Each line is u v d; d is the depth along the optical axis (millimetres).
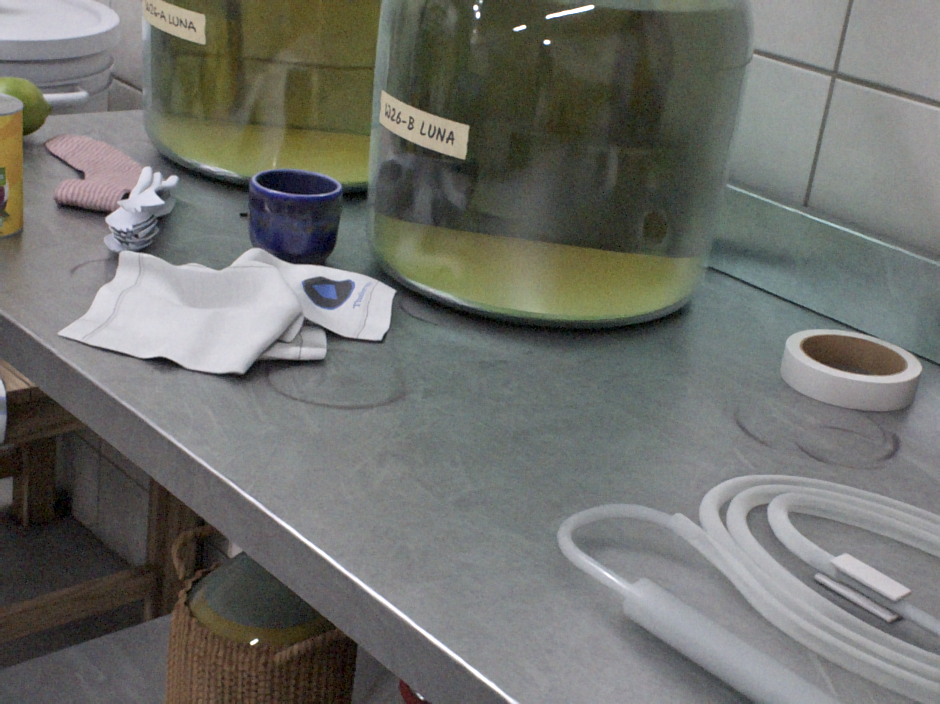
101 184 1356
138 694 1791
